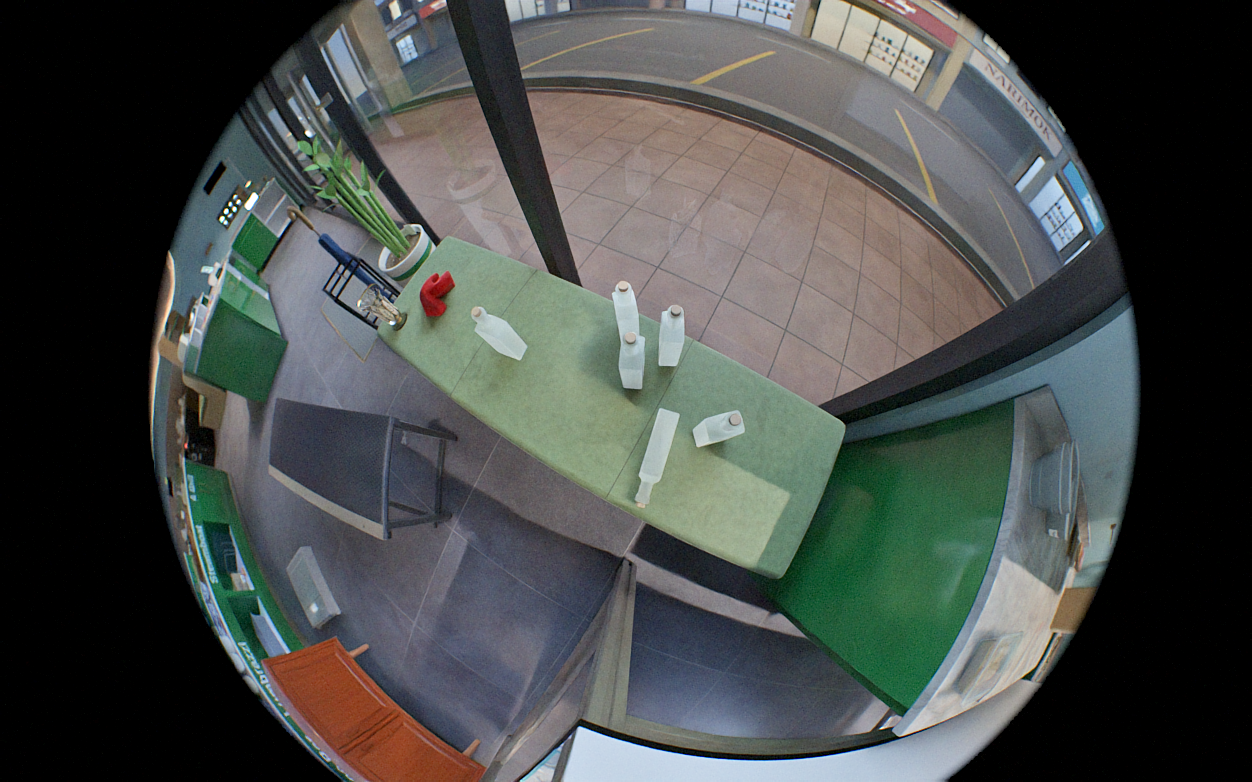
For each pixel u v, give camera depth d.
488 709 0.709
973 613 0.148
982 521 0.225
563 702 0.758
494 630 0.848
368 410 1.072
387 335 0.689
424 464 1.018
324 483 0.601
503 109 0.326
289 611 0.639
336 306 1.242
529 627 0.861
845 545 0.546
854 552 0.503
